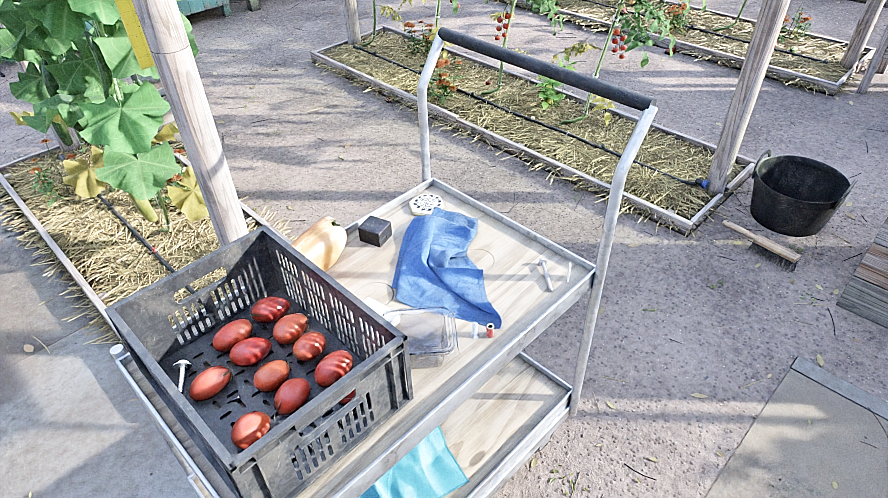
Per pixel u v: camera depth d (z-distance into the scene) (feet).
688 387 5.701
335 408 3.196
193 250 7.147
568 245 7.353
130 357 3.520
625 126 9.268
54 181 8.375
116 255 7.124
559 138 8.926
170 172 5.825
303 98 10.642
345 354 3.303
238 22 13.728
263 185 8.537
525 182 8.435
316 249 3.910
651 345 6.106
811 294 6.610
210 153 4.492
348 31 11.917
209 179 4.614
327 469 2.926
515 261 4.137
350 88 10.910
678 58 11.575
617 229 7.572
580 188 8.287
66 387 5.887
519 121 9.426
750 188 8.189
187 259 7.002
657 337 6.186
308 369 3.401
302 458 2.974
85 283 6.704
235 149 9.334
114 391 5.836
